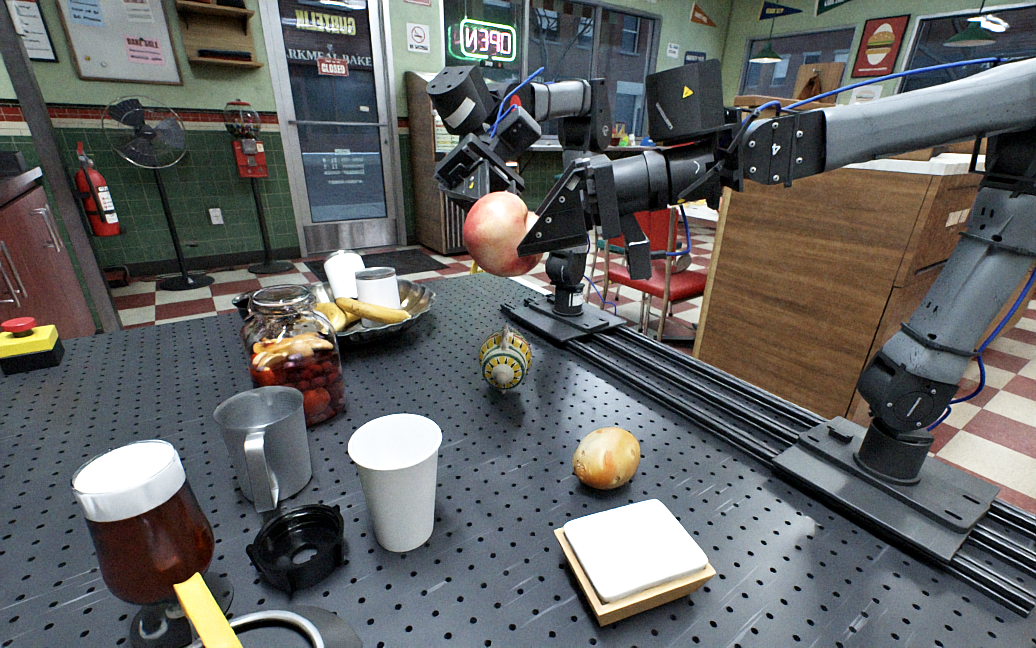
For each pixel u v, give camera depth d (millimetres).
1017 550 493
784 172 453
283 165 3755
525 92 703
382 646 409
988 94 401
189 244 3581
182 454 620
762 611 443
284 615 338
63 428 662
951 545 489
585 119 872
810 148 441
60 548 481
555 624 425
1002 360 2630
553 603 444
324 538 491
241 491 562
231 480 579
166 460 362
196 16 3151
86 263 2260
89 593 438
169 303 3004
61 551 478
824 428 659
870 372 559
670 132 447
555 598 453
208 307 2964
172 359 857
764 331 1635
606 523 481
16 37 1898
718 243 1706
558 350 943
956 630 432
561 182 536
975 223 475
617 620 426
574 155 894
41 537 493
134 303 2985
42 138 2036
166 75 3173
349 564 475
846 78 5141
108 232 2276
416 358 892
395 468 430
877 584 474
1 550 477
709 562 492
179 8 3032
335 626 351
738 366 1747
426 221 4329
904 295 1328
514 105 632
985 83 401
